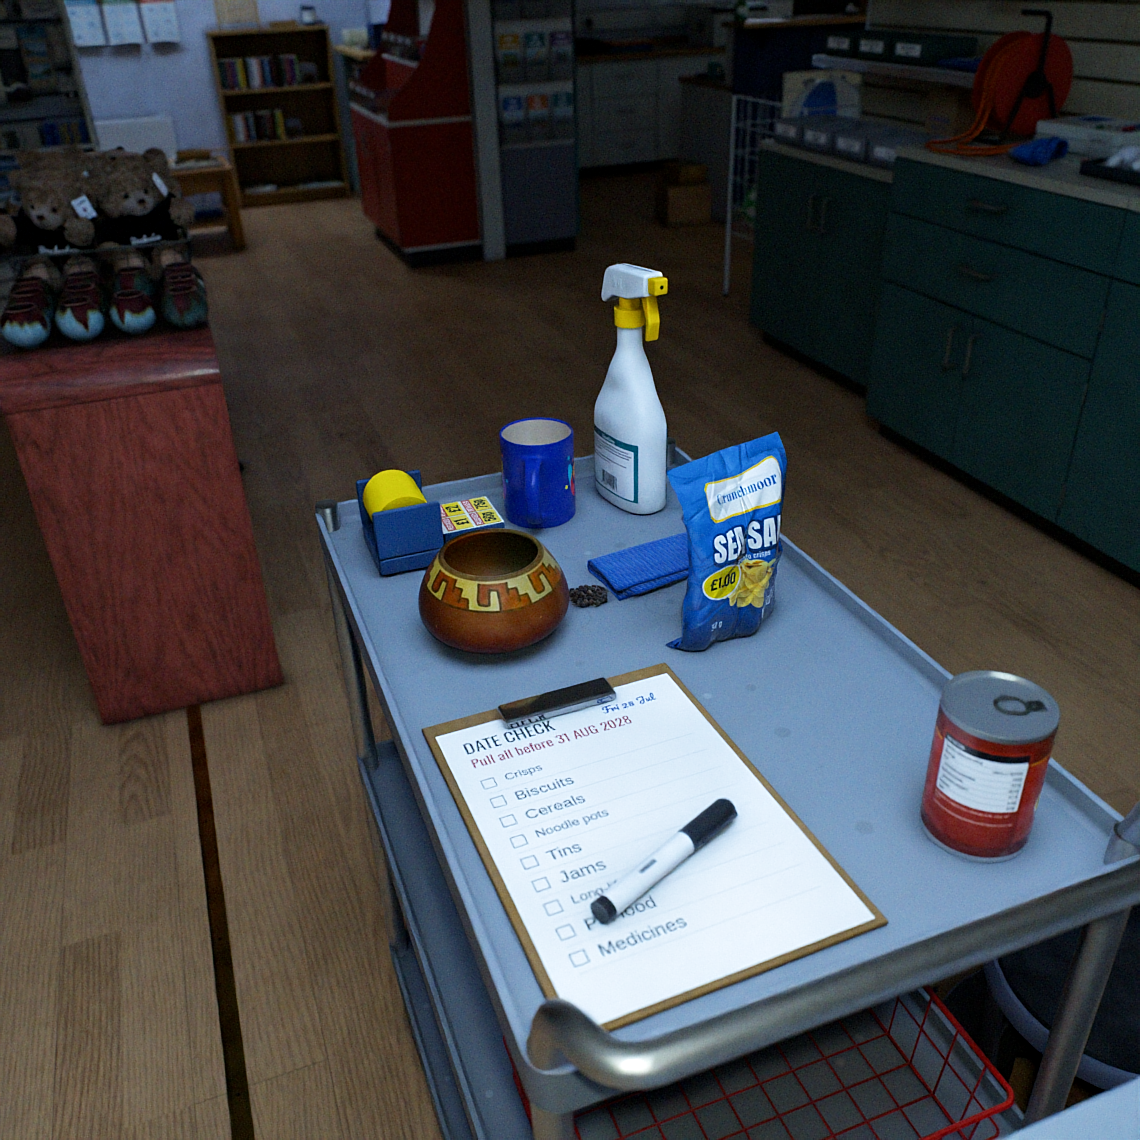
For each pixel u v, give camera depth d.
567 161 5.560
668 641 0.974
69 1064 1.569
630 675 0.924
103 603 2.135
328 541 1.118
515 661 0.955
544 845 0.750
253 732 2.235
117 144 6.780
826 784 0.801
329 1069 1.548
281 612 2.646
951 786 0.713
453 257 5.621
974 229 2.796
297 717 2.274
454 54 5.142
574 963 0.661
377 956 1.721
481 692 0.916
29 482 1.975
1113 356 2.459
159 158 2.333
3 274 4.758
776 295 4.053
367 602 1.051
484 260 5.647
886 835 0.754
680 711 0.877
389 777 1.348
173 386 1.986
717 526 0.900
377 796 1.318
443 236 5.531
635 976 0.651
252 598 2.248
